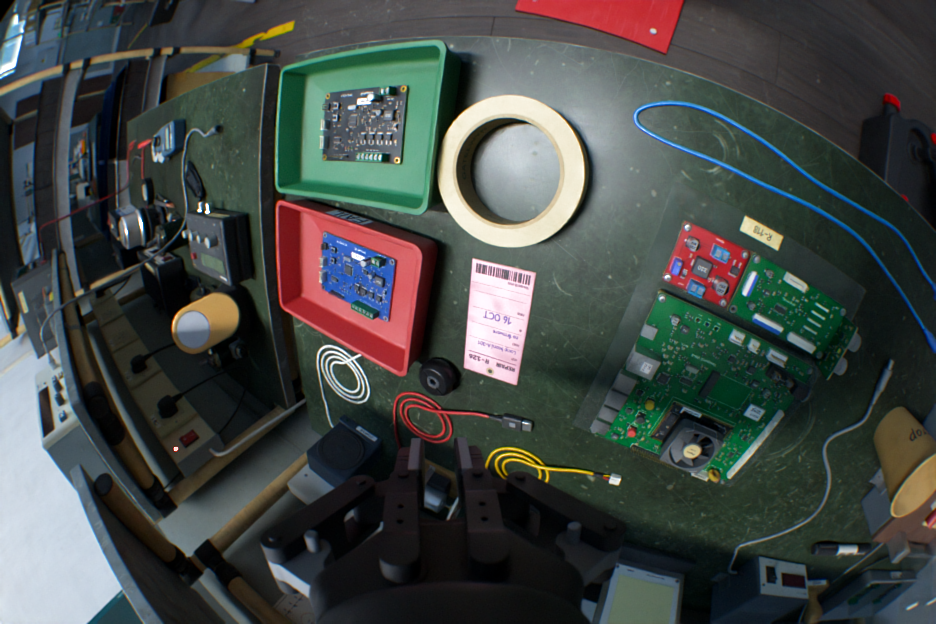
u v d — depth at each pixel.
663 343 0.231
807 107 0.492
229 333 0.436
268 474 0.507
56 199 0.483
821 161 0.136
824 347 0.170
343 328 0.367
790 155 0.148
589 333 0.271
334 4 0.878
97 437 0.219
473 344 0.322
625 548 0.348
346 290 0.357
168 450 0.381
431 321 0.334
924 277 0.105
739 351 0.206
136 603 0.103
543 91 0.206
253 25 1.038
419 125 0.250
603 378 0.282
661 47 0.610
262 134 0.333
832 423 0.193
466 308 0.311
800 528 0.239
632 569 0.343
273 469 0.519
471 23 0.780
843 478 0.197
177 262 0.550
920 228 0.097
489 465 0.388
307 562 0.090
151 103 0.704
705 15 0.513
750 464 0.247
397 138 0.260
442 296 0.316
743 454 0.232
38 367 0.425
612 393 0.258
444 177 0.242
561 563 0.090
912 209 0.097
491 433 0.364
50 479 0.257
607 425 0.273
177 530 0.353
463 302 0.309
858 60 0.304
